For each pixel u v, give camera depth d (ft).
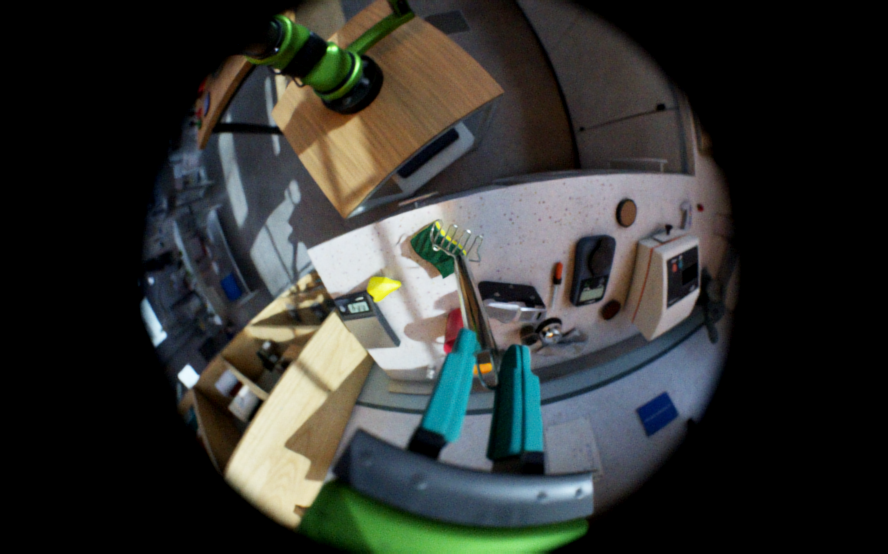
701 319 0.769
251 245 5.226
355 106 0.974
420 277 1.348
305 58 0.373
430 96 1.002
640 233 0.916
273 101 2.598
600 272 1.000
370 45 0.620
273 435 0.724
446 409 0.202
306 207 4.236
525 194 0.988
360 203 1.502
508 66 2.191
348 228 4.409
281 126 1.105
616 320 1.329
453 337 1.167
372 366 2.522
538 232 1.083
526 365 0.292
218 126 0.882
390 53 0.799
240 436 0.944
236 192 4.129
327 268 1.428
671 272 0.656
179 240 2.326
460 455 1.152
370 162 1.292
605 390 1.144
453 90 0.962
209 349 9.141
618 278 1.127
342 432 1.464
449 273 1.205
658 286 0.751
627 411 0.812
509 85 2.437
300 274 5.430
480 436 1.291
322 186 1.415
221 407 1.165
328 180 1.385
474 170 3.466
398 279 1.380
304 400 1.231
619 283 1.145
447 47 0.757
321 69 0.536
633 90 0.704
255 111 2.652
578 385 1.363
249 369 2.221
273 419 0.817
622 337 1.434
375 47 0.756
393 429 1.532
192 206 4.733
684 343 0.818
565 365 1.610
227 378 1.385
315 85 0.622
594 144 2.039
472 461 1.069
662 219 0.799
